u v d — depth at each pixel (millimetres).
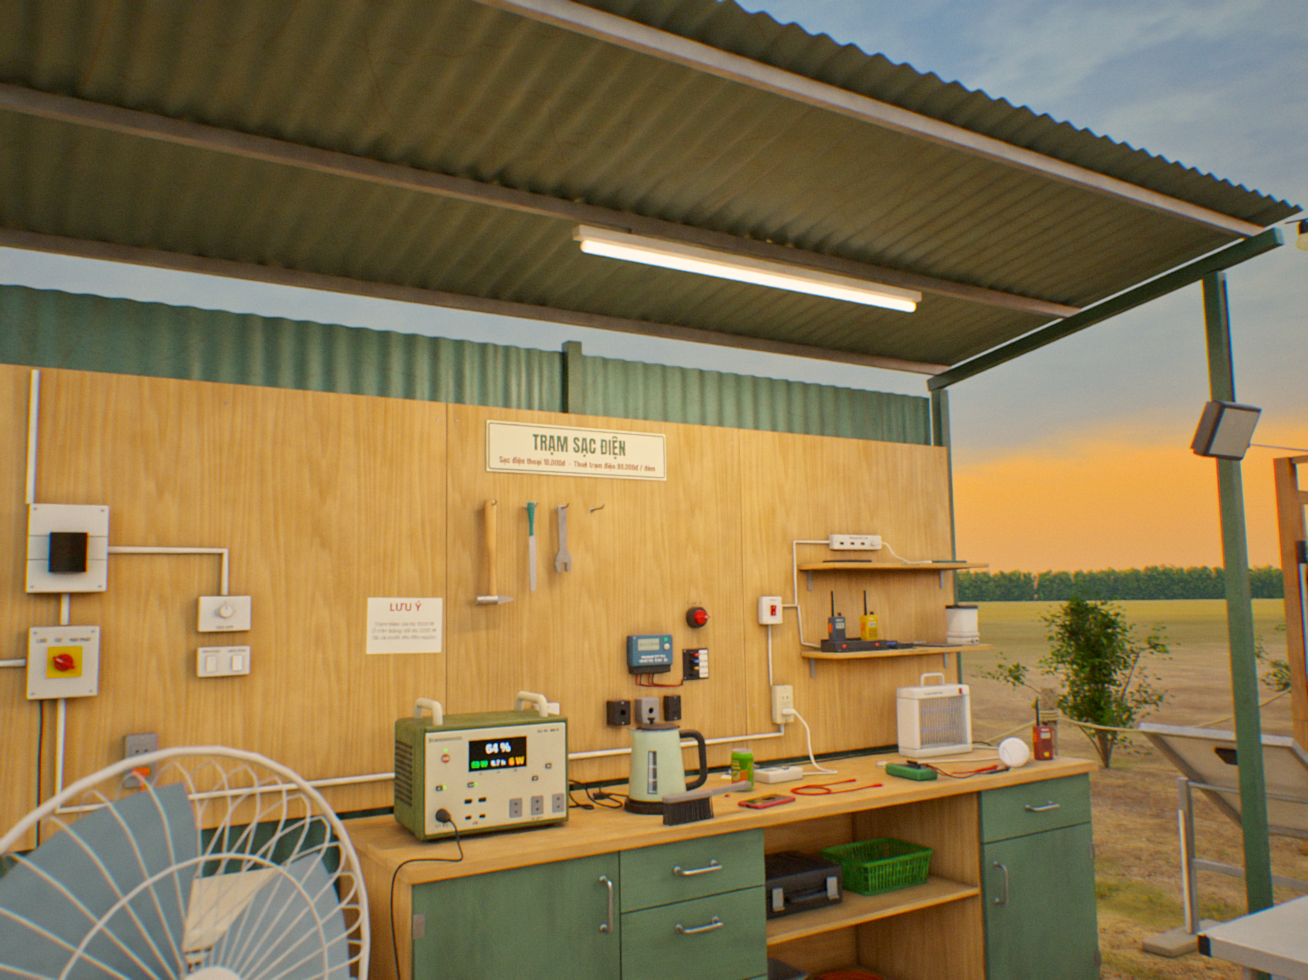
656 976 2589
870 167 2698
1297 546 5558
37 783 2448
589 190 2682
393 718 2913
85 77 2040
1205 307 3311
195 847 841
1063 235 3212
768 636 3631
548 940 2446
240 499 2753
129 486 2614
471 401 3204
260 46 2021
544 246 2949
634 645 3306
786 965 3348
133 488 2619
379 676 2904
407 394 3101
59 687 2437
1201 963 3903
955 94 2387
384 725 2898
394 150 2394
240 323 2866
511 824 2607
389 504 2966
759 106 2365
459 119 2301
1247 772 3142
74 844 776
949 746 3753
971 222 3044
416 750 2543
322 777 2796
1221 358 3260
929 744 3806
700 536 3528
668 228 2844
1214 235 3299
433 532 3028
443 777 2530
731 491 3616
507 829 2658
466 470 3101
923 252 3212
